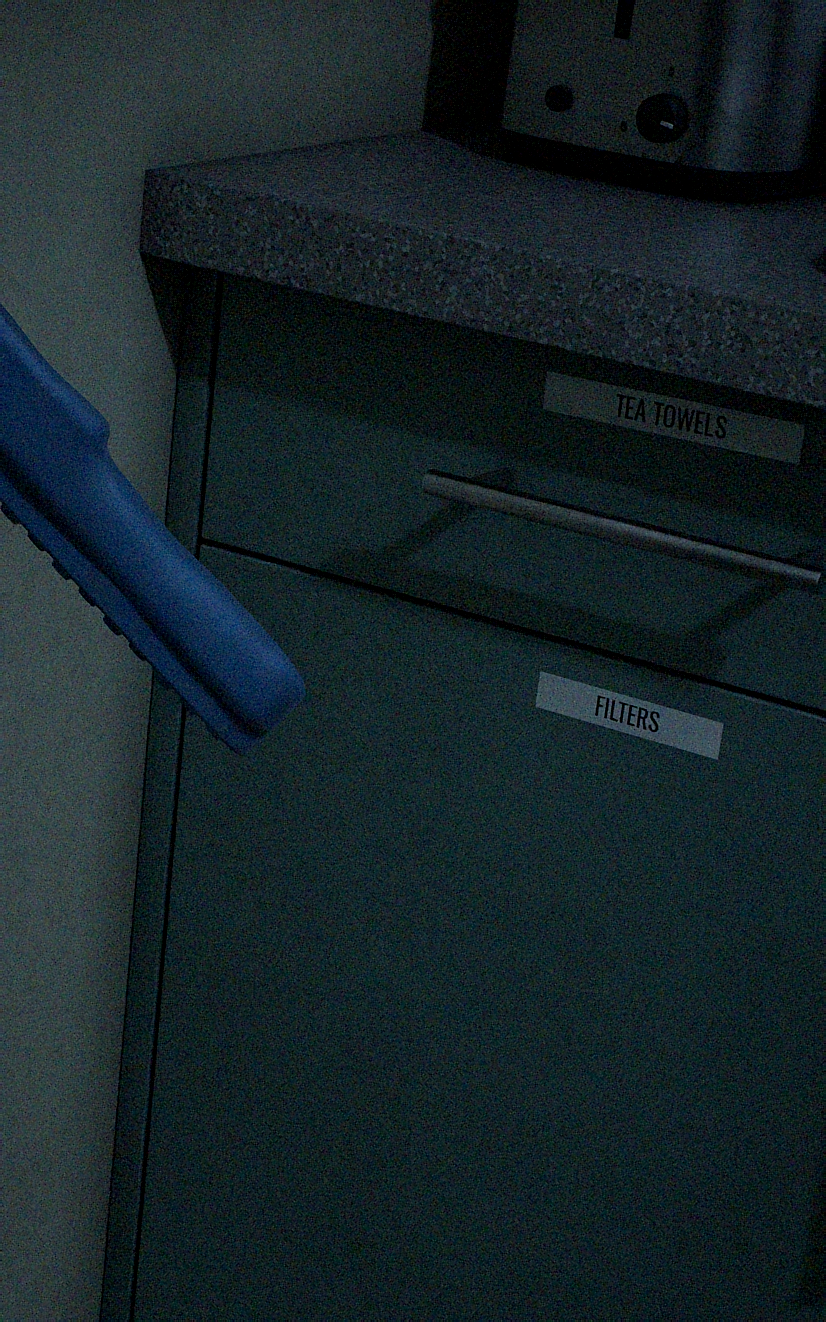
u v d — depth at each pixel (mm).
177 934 1628
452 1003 1544
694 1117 1486
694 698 1423
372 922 1558
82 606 1520
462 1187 1572
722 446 1380
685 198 1538
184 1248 1686
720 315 1321
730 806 1429
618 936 1481
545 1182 1544
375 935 1559
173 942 1631
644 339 1343
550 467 1431
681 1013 1474
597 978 1494
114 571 342
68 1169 1661
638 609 1427
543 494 1437
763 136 1524
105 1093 1672
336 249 1415
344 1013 1583
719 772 1427
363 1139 1599
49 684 1515
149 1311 1713
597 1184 1527
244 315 1500
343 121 1596
